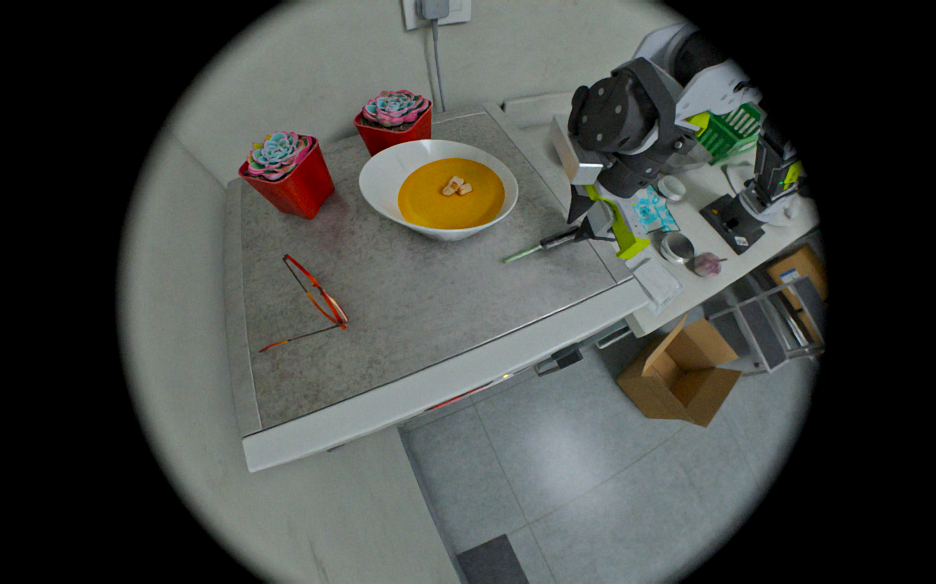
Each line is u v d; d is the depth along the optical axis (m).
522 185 0.432
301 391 0.299
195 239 0.347
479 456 1.137
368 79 0.423
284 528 0.296
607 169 0.270
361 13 0.325
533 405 1.229
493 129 0.490
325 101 0.424
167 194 0.305
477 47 0.442
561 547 0.986
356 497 0.522
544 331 0.337
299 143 0.328
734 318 1.424
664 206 0.559
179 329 0.272
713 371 1.075
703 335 1.082
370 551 0.458
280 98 0.383
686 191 0.586
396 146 0.347
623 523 1.020
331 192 0.413
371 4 0.319
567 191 0.431
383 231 0.390
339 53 0.365
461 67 0.468
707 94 0.163
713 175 0.620
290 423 0.284
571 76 0.568
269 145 0.323
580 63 0.541
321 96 0.413
